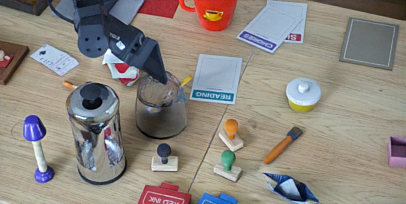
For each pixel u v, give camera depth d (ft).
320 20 6.454
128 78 5.985
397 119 5.681
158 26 6.417
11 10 6.575
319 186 5.263
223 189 5.252
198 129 5.628
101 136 4.945
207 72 6.023
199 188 5.260
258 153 5.468
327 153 5.463
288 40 6.272
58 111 5.763
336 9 6.550
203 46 6.244
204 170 5.367
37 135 4.980
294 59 6.130
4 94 5.889
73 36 6.340
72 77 6.010
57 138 5.580
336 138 5.559
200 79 5.971
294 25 6.387
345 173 5.339
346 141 5.538
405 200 5.177
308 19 6.464
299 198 5.162
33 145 5.536
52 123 5.680
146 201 5.106
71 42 6.290
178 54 6.181
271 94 5.867
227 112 5.742
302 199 5.160
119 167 5.259
